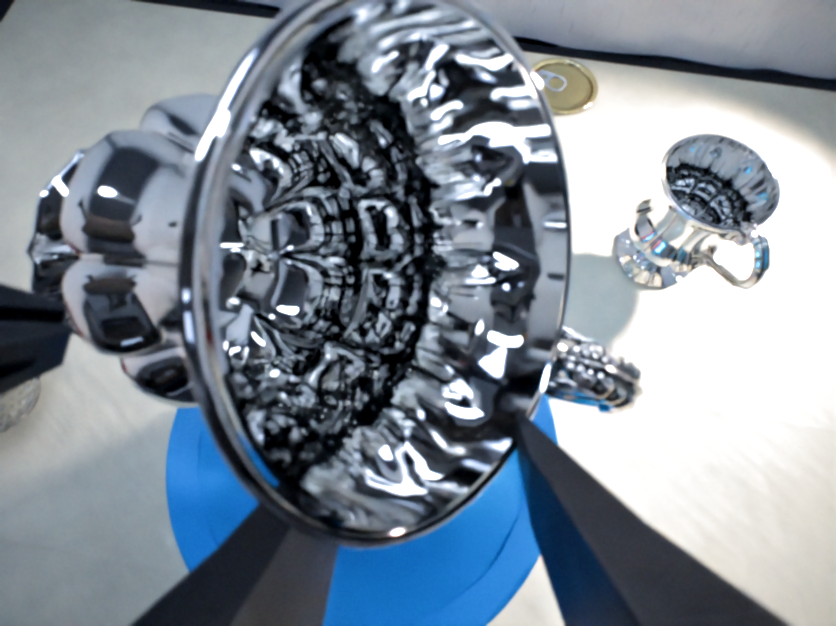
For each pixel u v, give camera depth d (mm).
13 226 530
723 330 493
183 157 109
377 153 125
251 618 72
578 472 90
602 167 563
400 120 114
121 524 424
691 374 476
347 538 80
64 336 86
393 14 82
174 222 94
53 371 472
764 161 419
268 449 82
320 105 105
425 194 129
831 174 562
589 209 543
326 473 94
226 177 60
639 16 584
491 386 123
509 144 115
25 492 433
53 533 421
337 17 69
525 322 126
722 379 475
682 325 494
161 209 101
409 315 137
